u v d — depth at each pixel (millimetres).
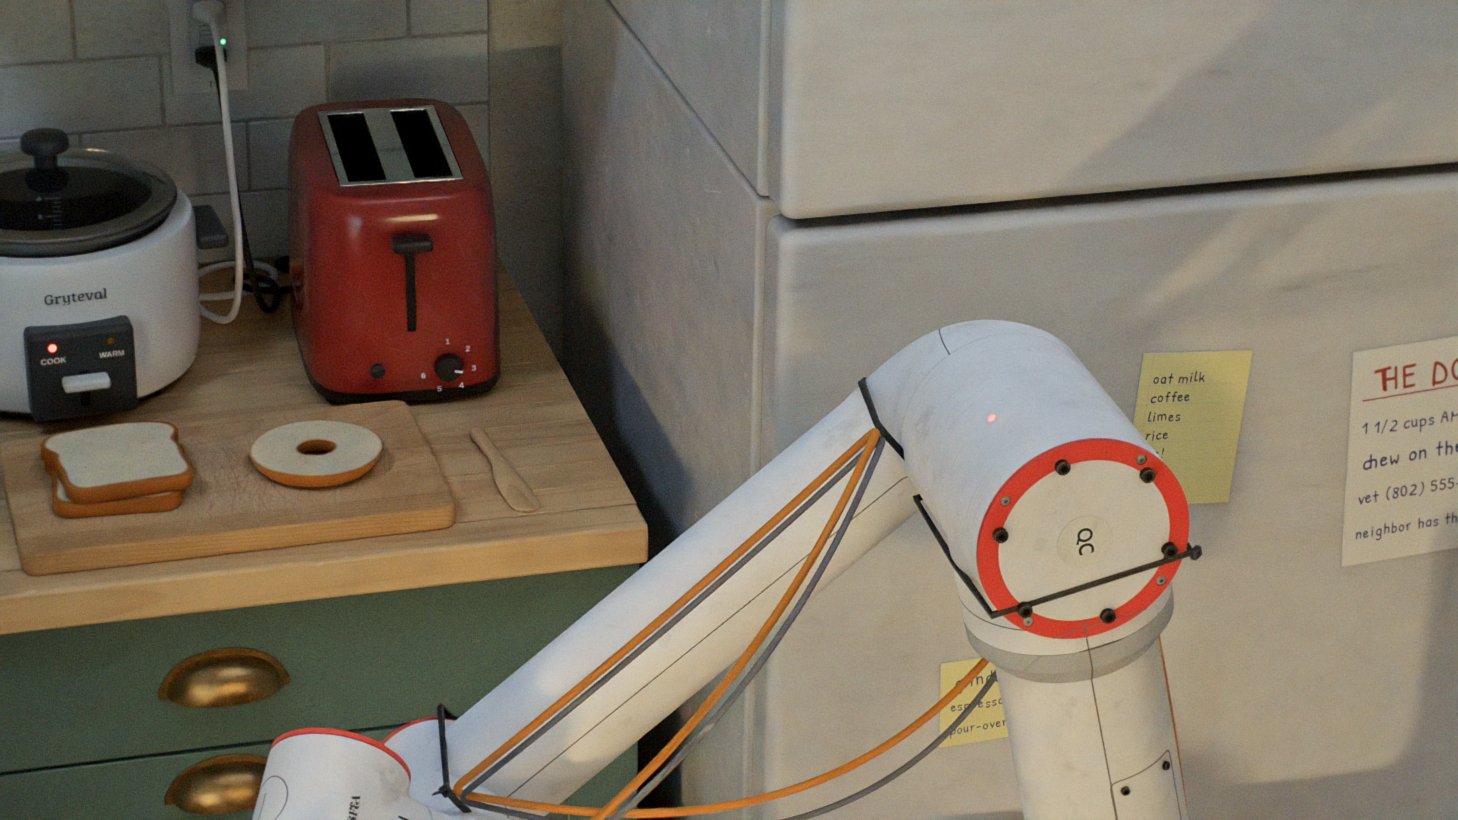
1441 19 2496
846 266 2449
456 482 2725
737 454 2611
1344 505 2658
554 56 3141
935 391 1824
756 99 2456
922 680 2620
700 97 2614
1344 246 2556
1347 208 2543
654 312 2835
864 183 2424
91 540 2578
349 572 2608
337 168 2835
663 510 2874
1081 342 2529
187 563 2590
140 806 2673
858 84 2390
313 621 2645
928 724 2639
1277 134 2499
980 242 2470
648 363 2875
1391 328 2599
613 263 2968
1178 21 2438
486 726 1921
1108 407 1774
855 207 2432
